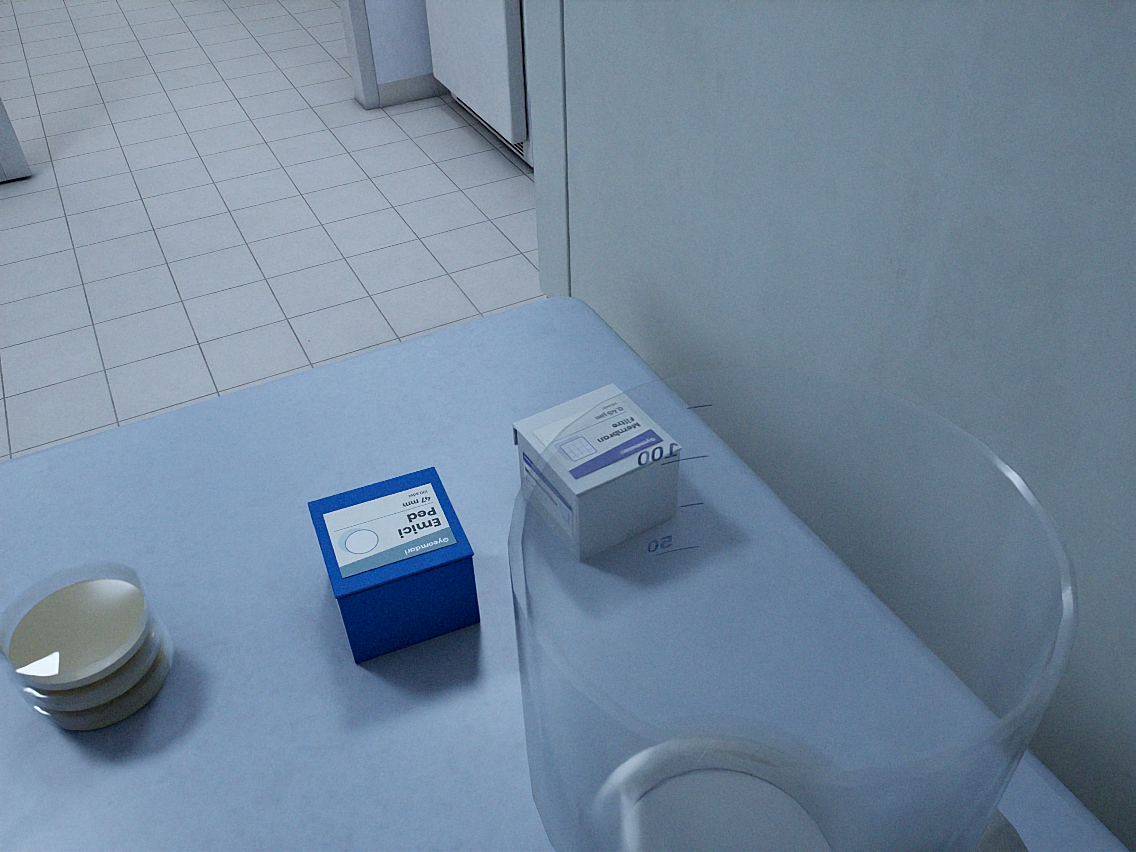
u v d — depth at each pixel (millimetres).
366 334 2188
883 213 433
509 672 423
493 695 414
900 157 413
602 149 656
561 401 567
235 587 463
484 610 449
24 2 4162
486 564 471
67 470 530
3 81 3447
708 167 548
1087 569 393
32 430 1952
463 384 581
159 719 408
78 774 390
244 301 2304
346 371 594
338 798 379
